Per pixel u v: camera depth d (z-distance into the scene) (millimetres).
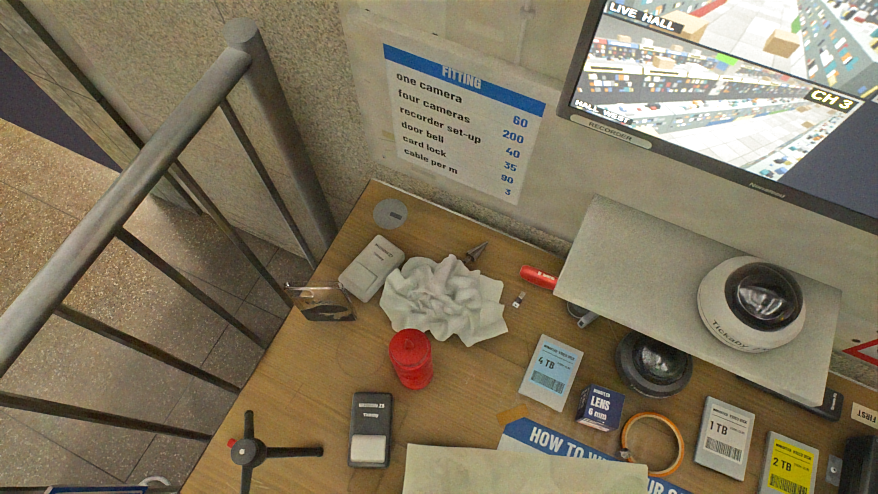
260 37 721
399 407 803
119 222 624
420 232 920
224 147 1219
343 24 639
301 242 1146
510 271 891
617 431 789
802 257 630
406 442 783
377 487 758
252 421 759
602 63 428
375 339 844
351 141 922
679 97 423
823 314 636
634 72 422
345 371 824
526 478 761
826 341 622
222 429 789
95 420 749
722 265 616
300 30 717
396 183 983
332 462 771
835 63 345
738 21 350
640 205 683
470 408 802
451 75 630
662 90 425
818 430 790
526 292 876
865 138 382
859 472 731
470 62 575
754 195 578
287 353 835
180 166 699
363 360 831
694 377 821
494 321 852
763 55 362
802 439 785
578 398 808
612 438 785
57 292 583
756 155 439
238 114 1033
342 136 921
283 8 693
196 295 858
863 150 391
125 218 630
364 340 844
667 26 376
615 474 760
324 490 756
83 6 936
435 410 801
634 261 663
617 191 679
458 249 907
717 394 811
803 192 450
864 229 456
